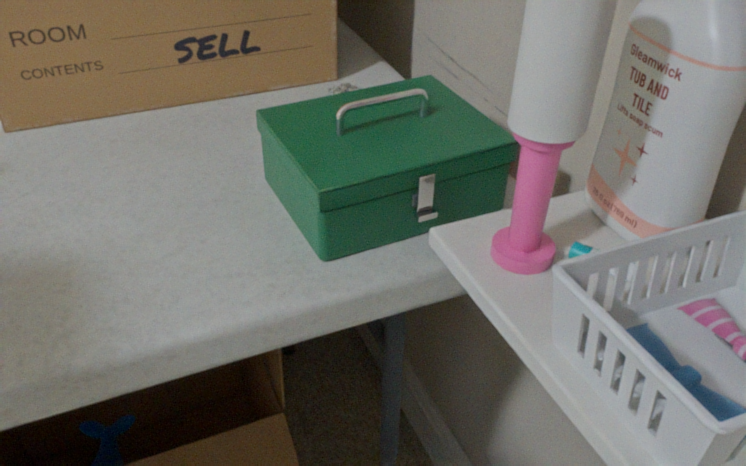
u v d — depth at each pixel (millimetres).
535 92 437
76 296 588
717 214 574
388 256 633
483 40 840
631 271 507
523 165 485
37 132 812
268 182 720
